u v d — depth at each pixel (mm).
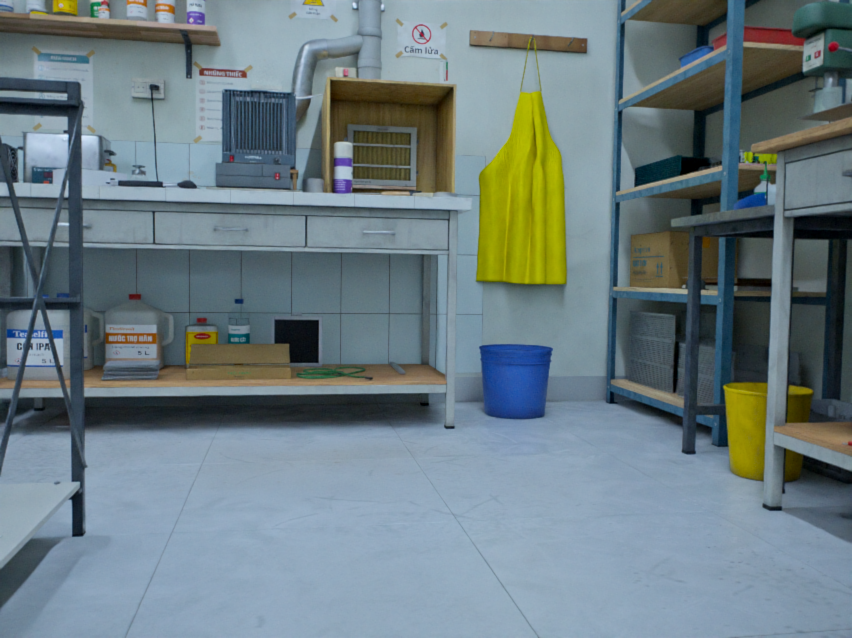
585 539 1612
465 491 1960
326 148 2764
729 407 2158
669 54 3426
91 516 1715
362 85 2822
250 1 3111
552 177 3297
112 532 1612
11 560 1447
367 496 1902
